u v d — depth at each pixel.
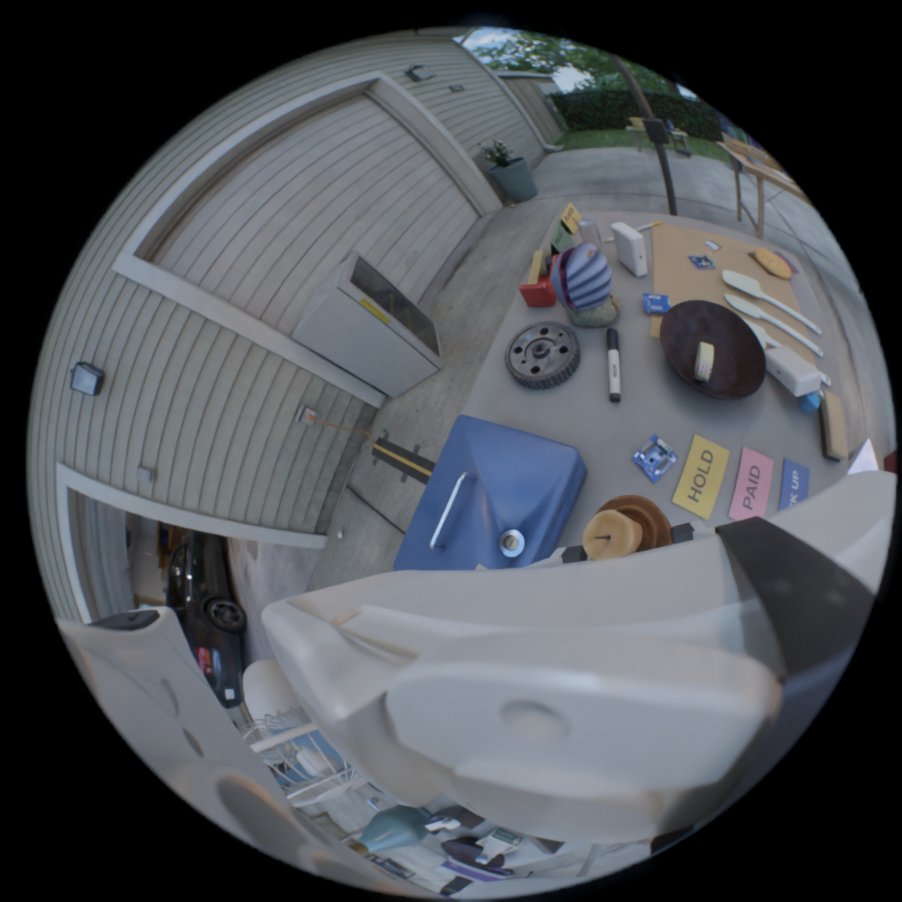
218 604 2.644
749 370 0.209
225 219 0.671
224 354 0.986
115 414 0.501
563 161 1.817
